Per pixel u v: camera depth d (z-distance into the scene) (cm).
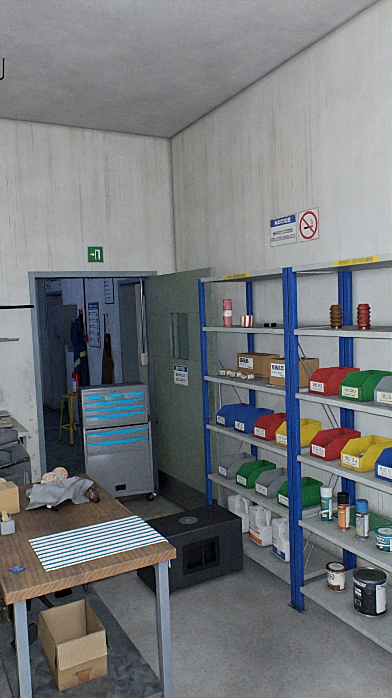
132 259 510.7
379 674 264.6
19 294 464.5
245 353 405.0
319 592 312.8
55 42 327.7
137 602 338.0
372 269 313.3
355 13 308.2
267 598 336.7
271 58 360.5
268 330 329.2
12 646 253.9
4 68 359.8
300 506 317.1
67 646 224.1
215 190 457.2
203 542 355.9
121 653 247.7
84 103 425.8
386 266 289.8
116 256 503.2
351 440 293.3
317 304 356.4
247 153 413.1
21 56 343.9
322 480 364.5
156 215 519.8
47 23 305.9
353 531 298.1
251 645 291.0
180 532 348.9
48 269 474.8
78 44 331.3
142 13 299.4
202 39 331.1
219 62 363.4
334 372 298.5
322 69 337.1
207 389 405.4
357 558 340.8
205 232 476.7
